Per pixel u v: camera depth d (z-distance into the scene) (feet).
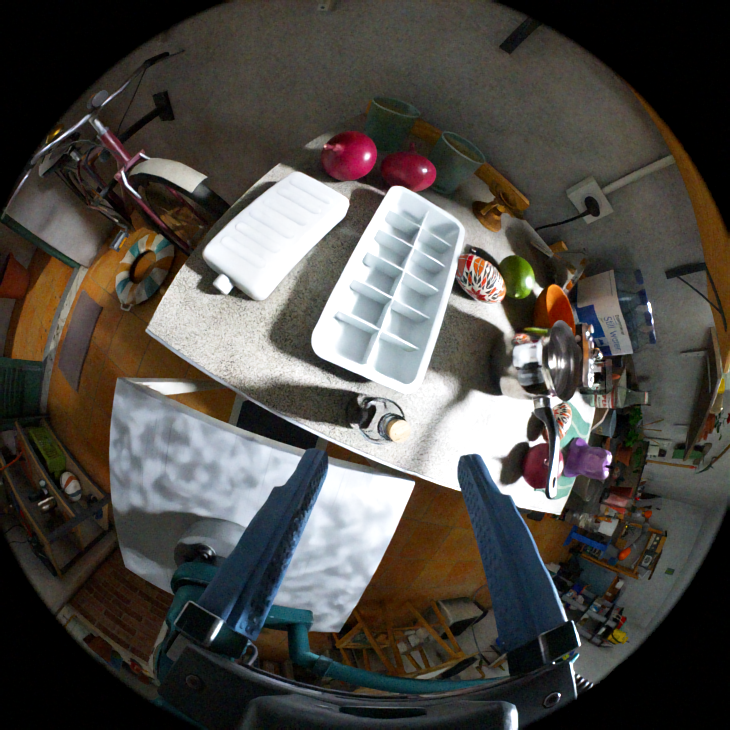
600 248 0.928
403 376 0.803
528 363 0.715
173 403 0.778
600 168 0.422
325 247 0.788
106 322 2.572
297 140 1.369
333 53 0.417
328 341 0.766
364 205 0.837
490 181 1.053
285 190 0.642
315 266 0.777
